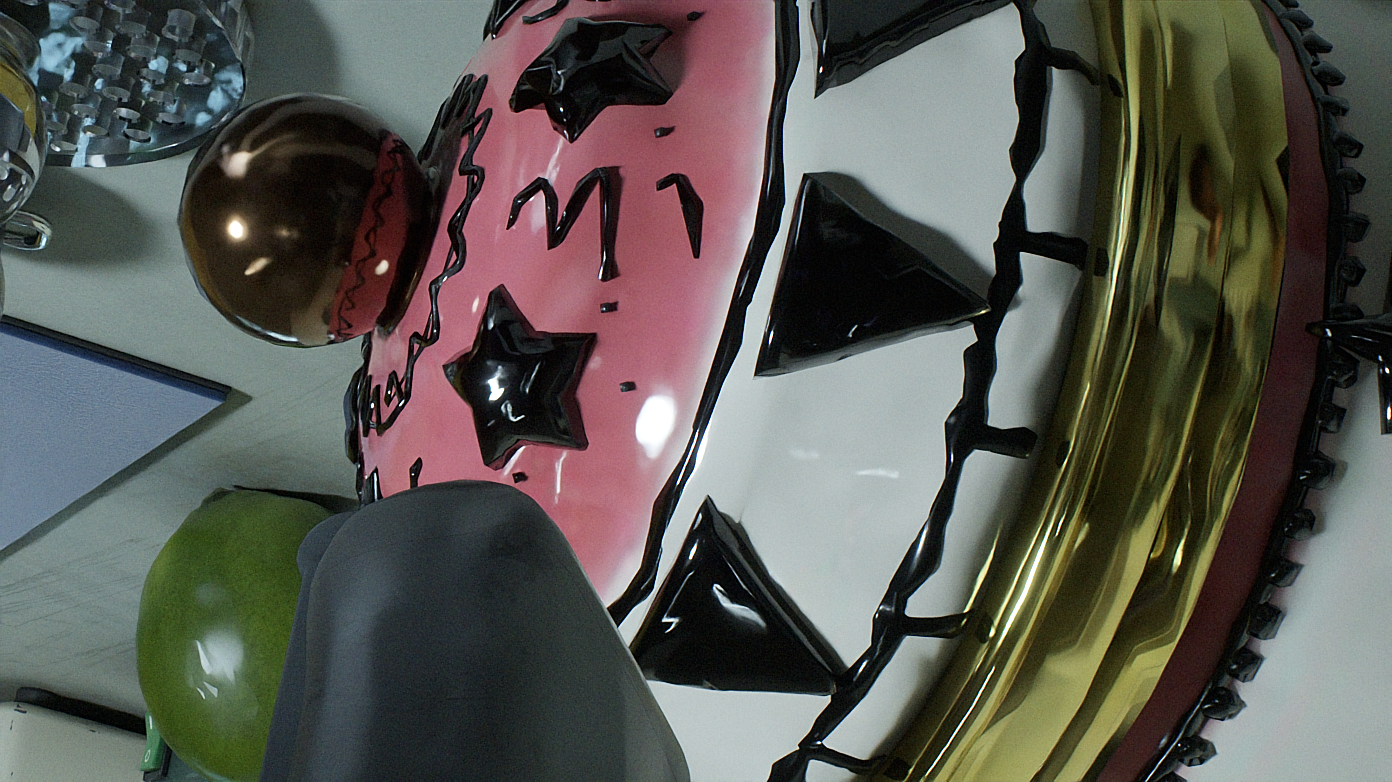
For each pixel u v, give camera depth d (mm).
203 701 535
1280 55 221
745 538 208
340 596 97
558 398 216
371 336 264
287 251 235
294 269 236
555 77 223
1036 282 201
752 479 206
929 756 207
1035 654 200
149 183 410
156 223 426
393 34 340
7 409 541
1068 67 208
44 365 505
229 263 238
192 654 537
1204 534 199
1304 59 221
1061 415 200
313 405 506
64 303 477
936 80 210
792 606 207
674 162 217
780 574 207
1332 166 212
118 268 452
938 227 204
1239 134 205
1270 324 200
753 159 213
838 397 203
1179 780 211
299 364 483
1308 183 211
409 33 339
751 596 206
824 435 204
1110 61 210
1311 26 227
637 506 215
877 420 202
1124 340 197
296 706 95
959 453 200
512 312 219
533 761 88
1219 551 204
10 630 797
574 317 216
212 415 527
